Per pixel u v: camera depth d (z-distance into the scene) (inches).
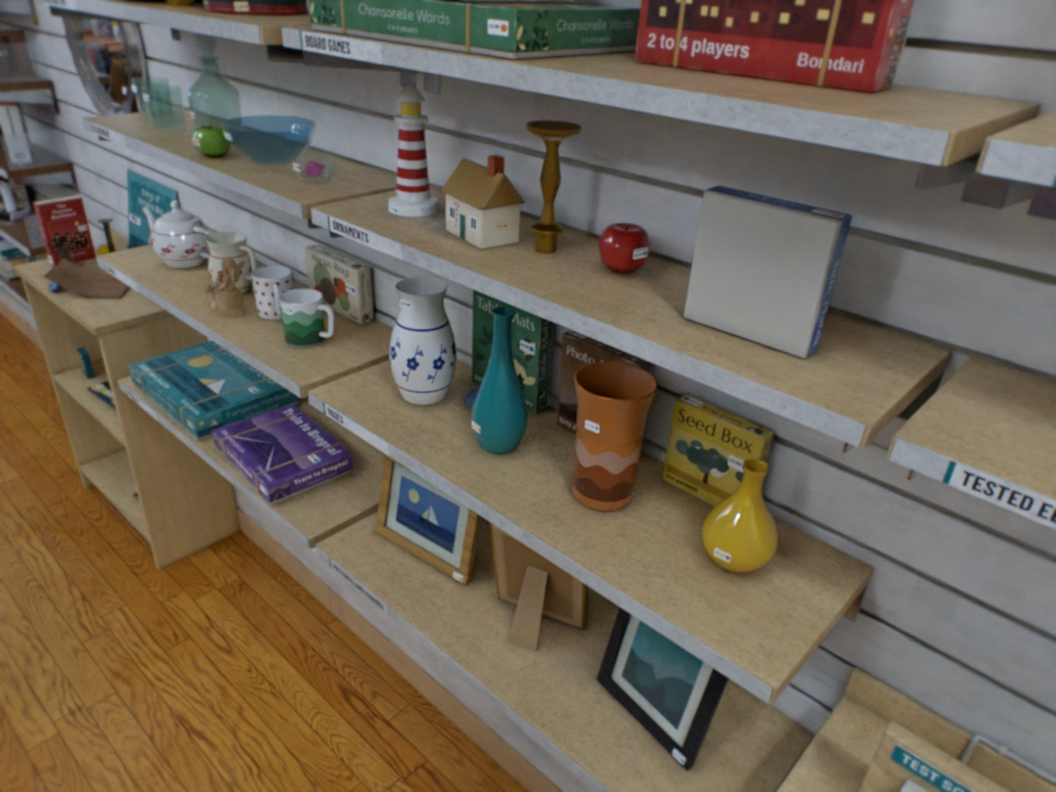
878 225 33.95
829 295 31.16
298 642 87.66
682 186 40.55
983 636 37.01
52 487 110.39
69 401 103.92
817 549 40.70
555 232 41.30
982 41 29.10
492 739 74.48
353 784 72.95
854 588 38.22
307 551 90.99
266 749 75.73
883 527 38.70
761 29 30.14
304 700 80.89
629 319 34.73
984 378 31.13
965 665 38.67
